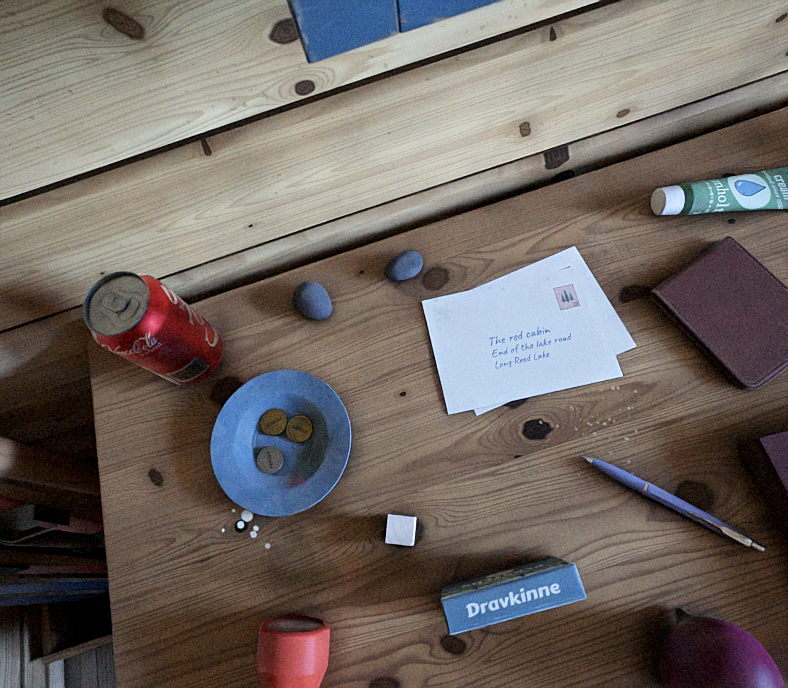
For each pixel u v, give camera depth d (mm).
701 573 362
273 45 293
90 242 398
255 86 314
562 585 313
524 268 457
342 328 460
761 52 428
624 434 400
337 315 465
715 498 377
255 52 294
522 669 356
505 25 327
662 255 446
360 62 321
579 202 474
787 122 475
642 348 421
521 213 477
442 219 517
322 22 191
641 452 394
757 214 448
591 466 395
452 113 387
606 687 347
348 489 412
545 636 361
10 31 248
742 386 398
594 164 506
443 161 436
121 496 433
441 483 405
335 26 194
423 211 494
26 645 1129
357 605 383
